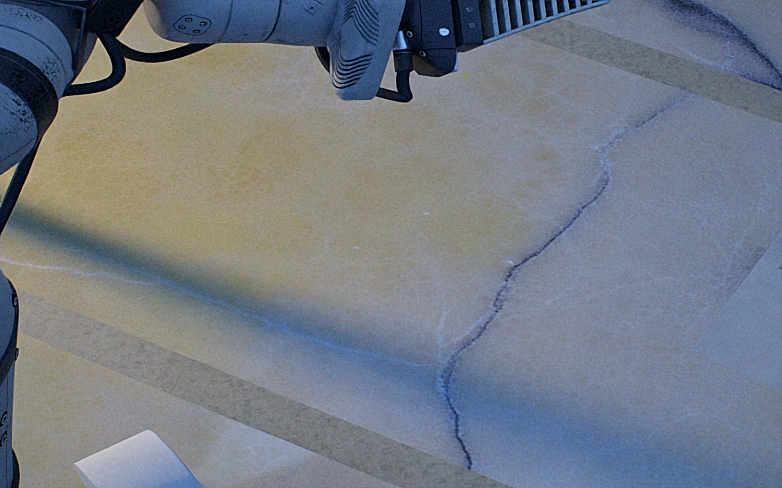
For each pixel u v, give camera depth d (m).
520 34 1.627
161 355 1.436
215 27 0.945
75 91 0.925
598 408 1.419
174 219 1.508
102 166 1.537
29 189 1.522
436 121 1.571
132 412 1.408
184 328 1.451
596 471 1.388
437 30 0.994
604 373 1.436
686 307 1.472
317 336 1.449
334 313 1.462
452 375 1.432
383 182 1.534
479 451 1.396
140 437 1.276
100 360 1.432
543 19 1.031
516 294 1.475
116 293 1.467
